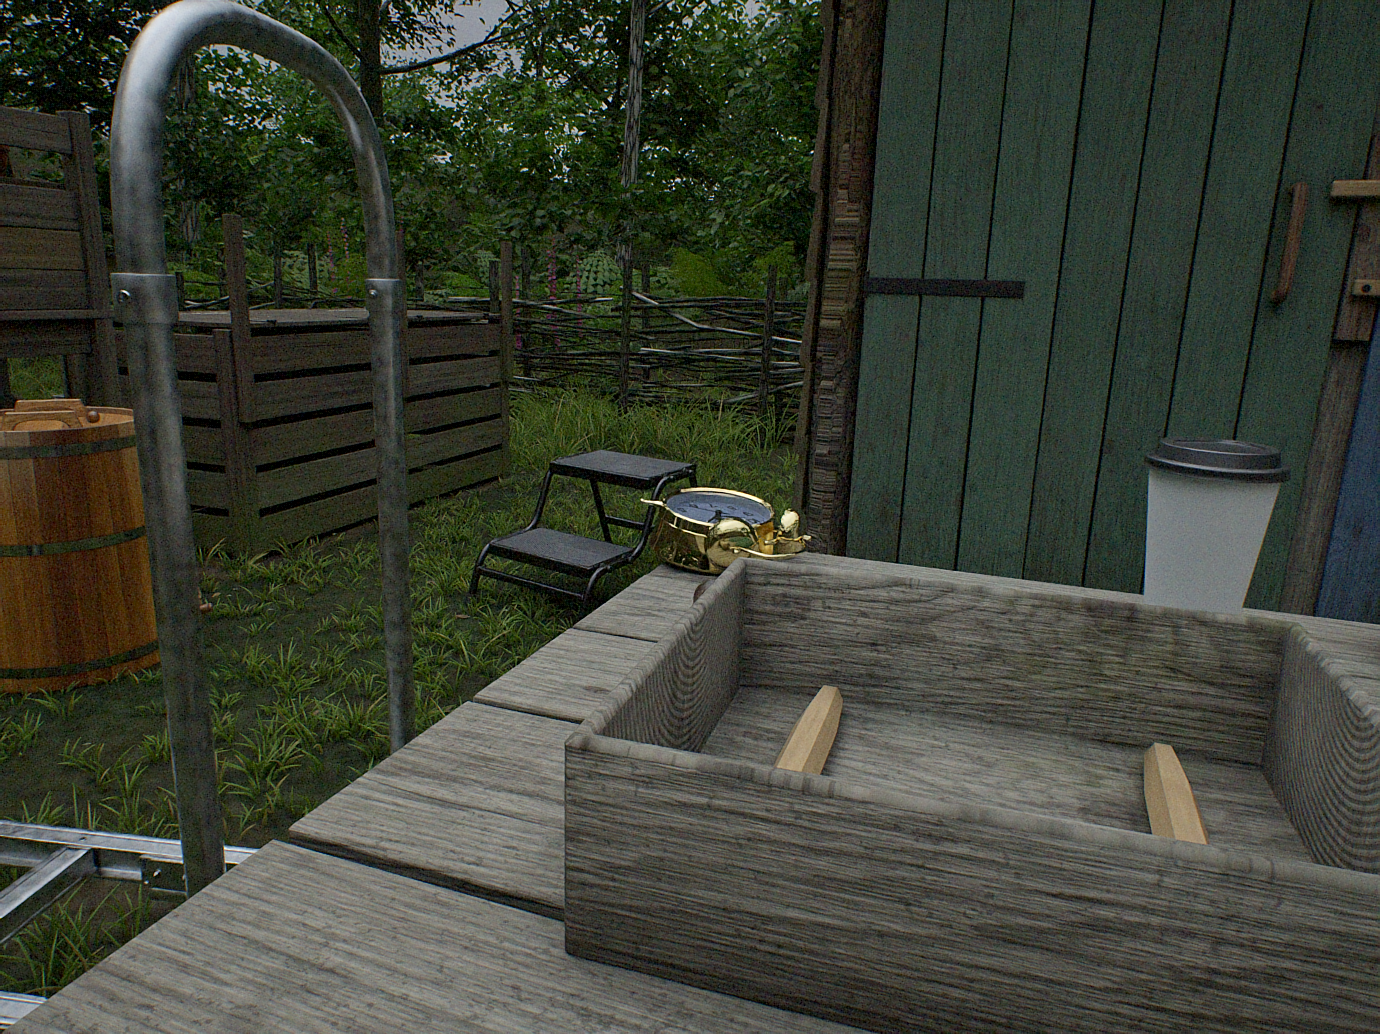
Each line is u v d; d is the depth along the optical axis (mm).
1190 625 487
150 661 2377
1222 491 636
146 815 1731
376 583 3074
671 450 5608
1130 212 1912
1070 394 2026
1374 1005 269
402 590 1103
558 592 2722
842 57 2073
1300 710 444
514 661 2480
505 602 2934
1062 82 1904
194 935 358
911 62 1993
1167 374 1953
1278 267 1844
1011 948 298
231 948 351
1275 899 270
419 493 4096
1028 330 2028
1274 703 480
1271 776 473
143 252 644
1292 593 1981
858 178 2117
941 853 298
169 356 670
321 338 3426
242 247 2994
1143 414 1985
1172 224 1891
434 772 480
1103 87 1881
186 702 725
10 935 1066
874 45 2056
